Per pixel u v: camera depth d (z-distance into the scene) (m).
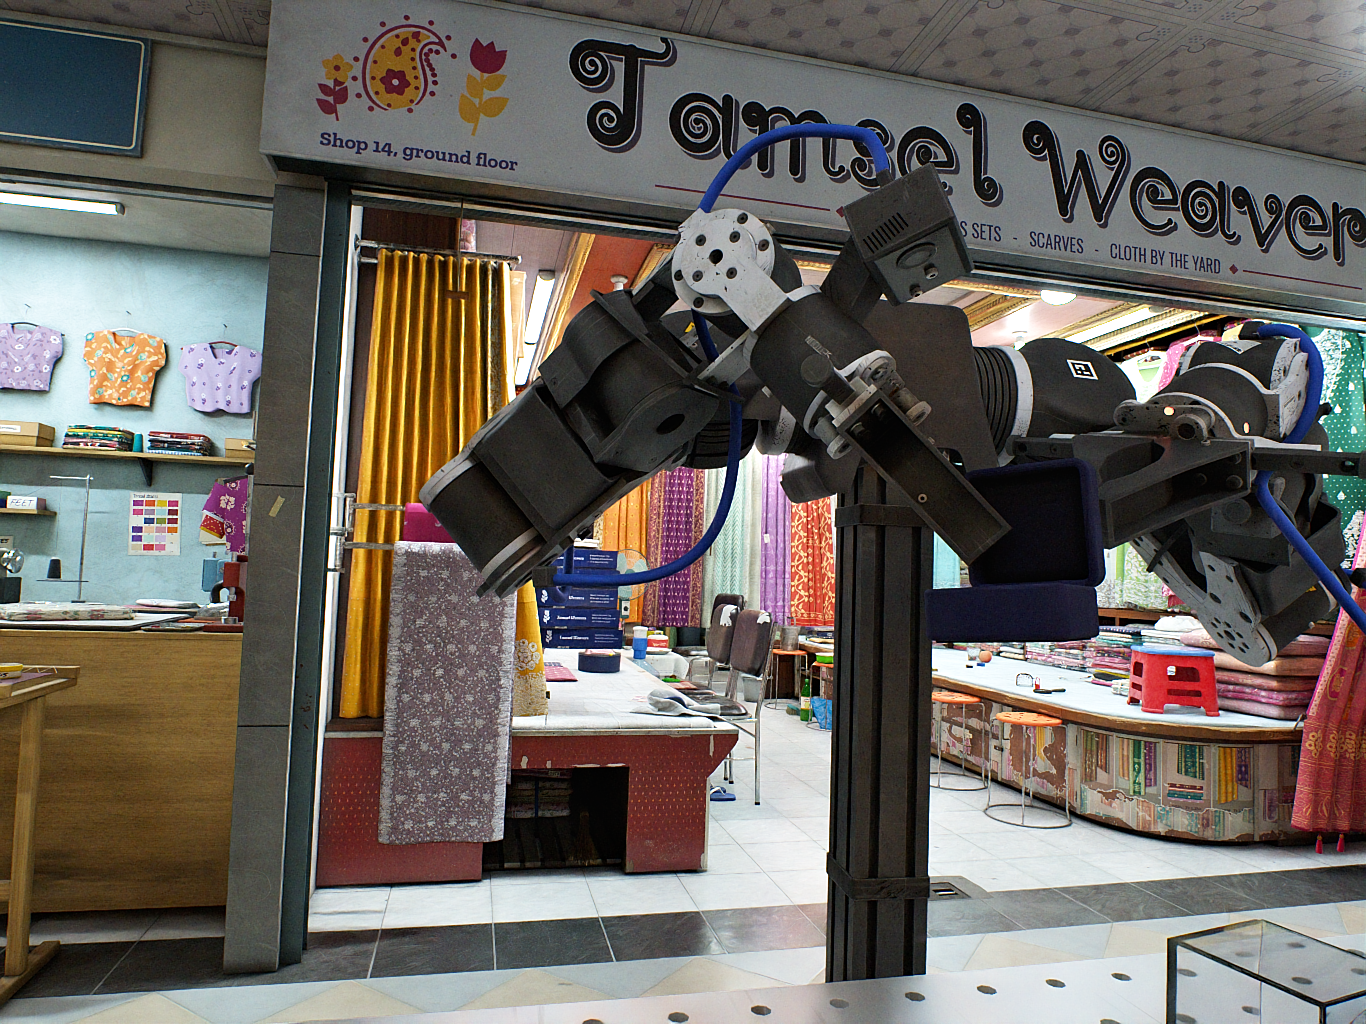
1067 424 0.683
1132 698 3.796
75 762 2.282
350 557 2.843
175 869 2.323
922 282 0.444
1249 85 2.439
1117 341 4.566
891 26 2.246
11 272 4.277
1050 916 2.626
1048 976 0.571
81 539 4.283
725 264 0.438
